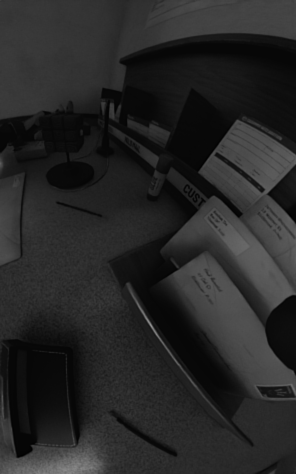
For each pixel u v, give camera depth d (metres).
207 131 0.238
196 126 0.215
